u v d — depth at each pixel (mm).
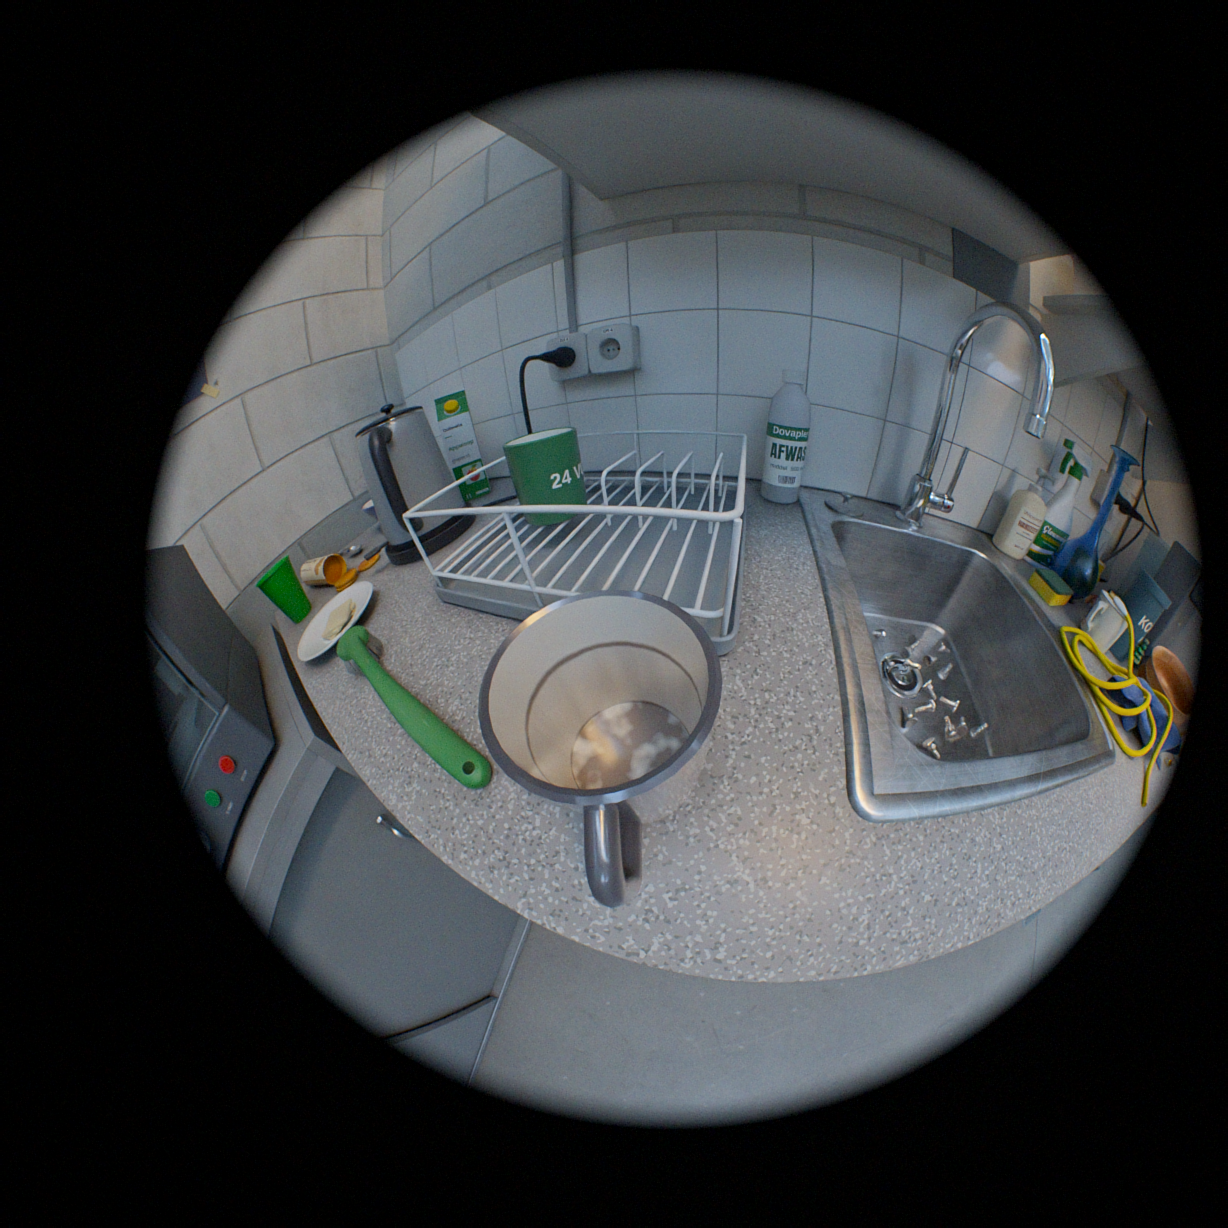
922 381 279
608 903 50
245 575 174
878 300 221
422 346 377
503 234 211
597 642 132
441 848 94
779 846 108
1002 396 217
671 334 351
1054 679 154
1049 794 66
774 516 376
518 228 206
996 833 72
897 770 125
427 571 309
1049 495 259
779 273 242
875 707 160
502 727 79
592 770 138
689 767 73
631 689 161
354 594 257
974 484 343
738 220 191
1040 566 285
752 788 134
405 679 182
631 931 78
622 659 143
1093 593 225
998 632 277
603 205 185
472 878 86
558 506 156
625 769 139
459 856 94
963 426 291
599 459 537
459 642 216
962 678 333
